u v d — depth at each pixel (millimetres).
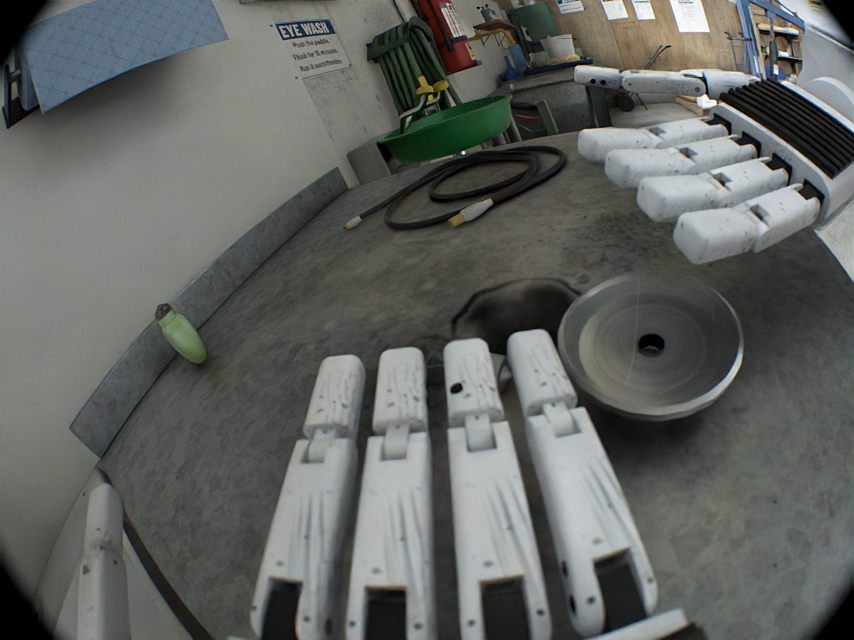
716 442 85
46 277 226
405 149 618
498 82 1964
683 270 151
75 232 261
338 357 108
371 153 710
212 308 384
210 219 453
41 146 187
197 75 389
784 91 82
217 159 454
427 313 207
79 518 164
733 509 66
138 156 331
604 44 3595
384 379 98
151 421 242
